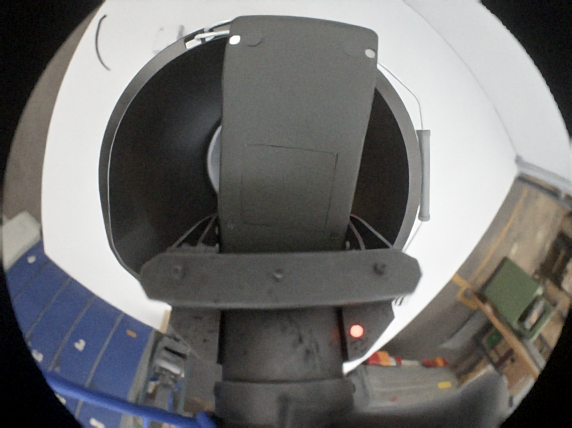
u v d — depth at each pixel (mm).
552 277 1943
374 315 96
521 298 1362
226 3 273
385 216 236
